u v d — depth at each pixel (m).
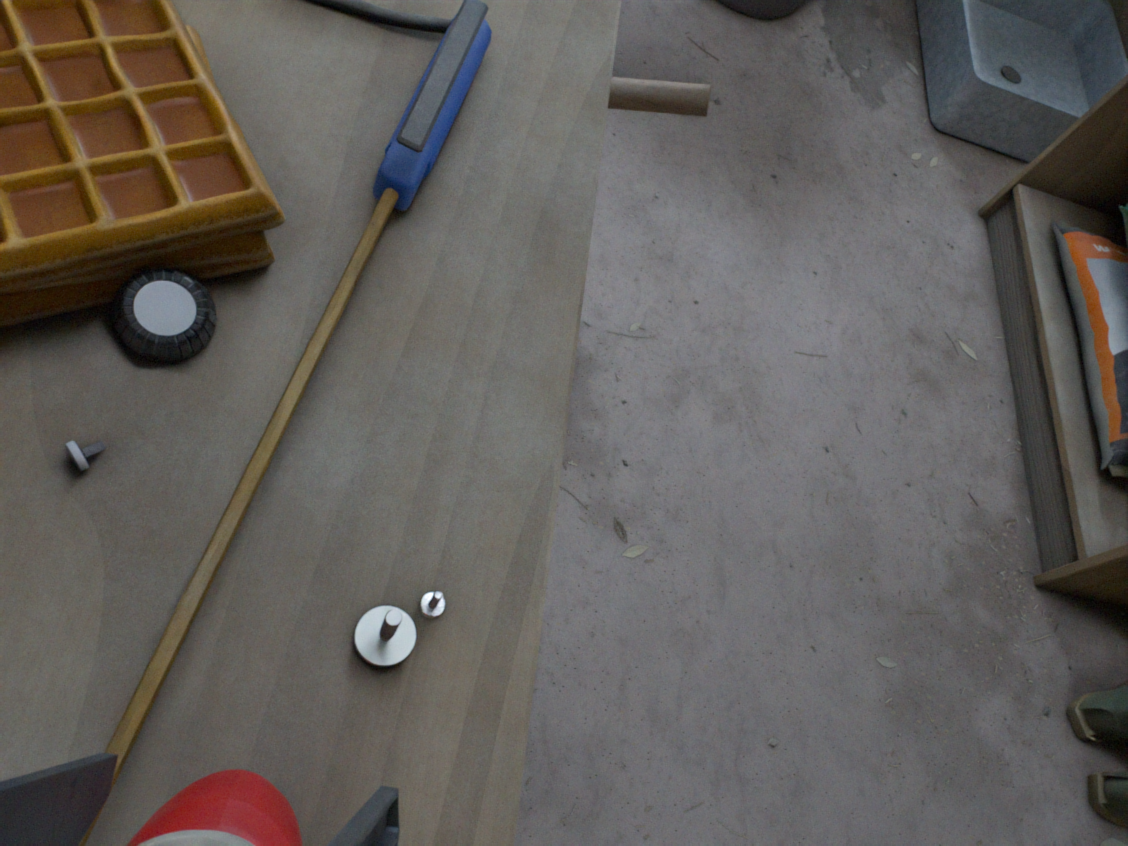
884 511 1.503
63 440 0.407
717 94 1.851
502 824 0.394
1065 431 1.554
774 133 1.853
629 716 1.209
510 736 0.411
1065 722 1.428
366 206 0.518
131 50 0.445
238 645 0.392
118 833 0.348
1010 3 2.265
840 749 1.285
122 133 0.424
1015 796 1.340
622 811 1.151
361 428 0.456
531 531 0.460
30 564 0.381
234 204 0.422
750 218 1.717
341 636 0.408
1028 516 1.600
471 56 0.562
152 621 0.386
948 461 1.599
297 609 0.407
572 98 0.613
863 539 1.464
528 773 1.135
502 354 0.503
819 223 1.773
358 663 0.405
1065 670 1.474
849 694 1.329
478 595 0.436
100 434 0.414
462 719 0.408
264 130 0.520
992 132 2.016
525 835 1.101
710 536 1.375
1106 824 1.368
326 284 0.487
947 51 2.031
